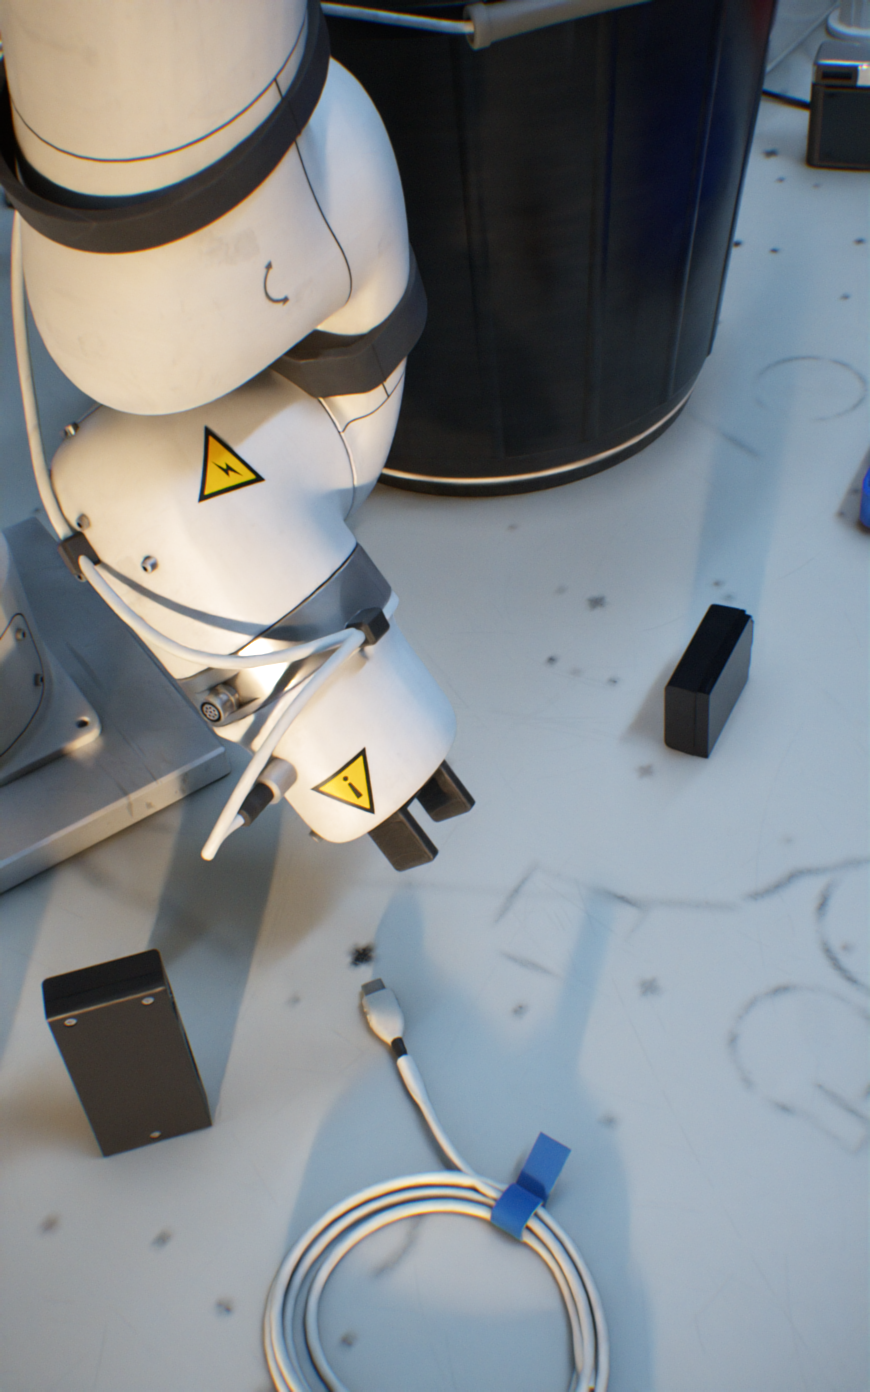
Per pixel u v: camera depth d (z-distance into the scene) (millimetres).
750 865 658
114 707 733
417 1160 580
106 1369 539
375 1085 603
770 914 640
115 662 754
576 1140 580
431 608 784
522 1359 528
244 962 648
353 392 554
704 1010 612
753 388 883
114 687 742
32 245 464
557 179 695
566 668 747
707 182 746
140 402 484
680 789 689
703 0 668
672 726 696
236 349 477
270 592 536
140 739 717
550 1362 526
